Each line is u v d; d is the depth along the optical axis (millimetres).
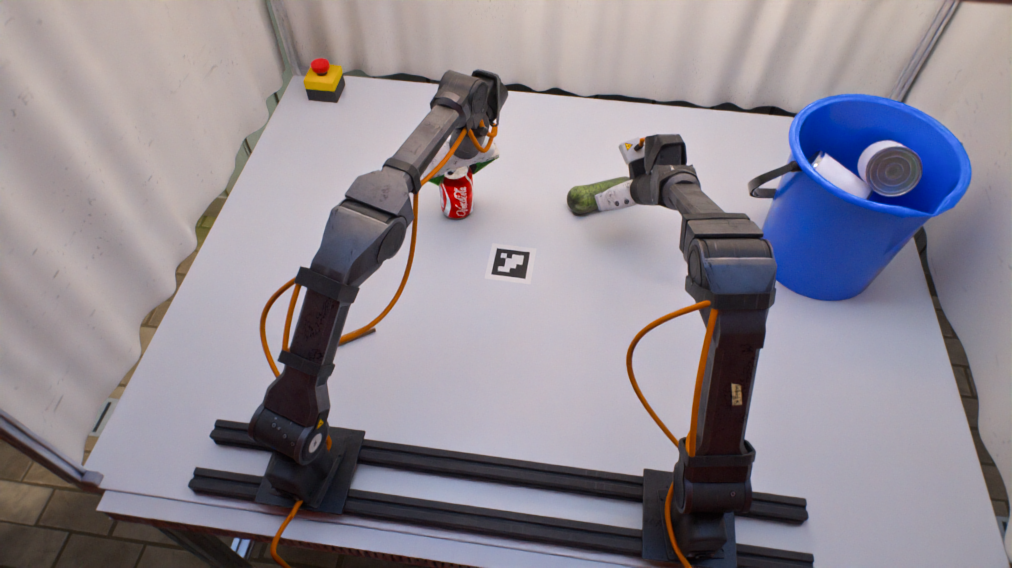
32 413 905
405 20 1454
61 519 1751
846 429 1044
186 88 1178
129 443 1022
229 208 1313
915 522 959
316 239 1267
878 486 990
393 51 1523
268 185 1351
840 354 1125
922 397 1078
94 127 973
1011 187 1031
